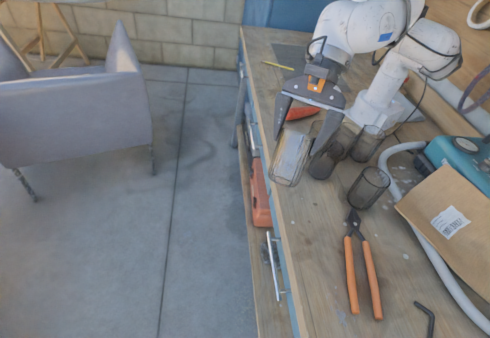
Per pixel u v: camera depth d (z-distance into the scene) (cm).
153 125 207.9
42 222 141.8
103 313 117.0
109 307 118.8
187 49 265.7
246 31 139.8
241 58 243.8
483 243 61.6
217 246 145.6
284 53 126.2
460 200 63.3
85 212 149.2
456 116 91.7
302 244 57.7
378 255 58.3
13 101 107.2
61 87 111.5
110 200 156.6
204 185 173.6
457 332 49.4
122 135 139.5
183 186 170.8
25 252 130.2
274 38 138.2
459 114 91.3
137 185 166.6
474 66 86.4
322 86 44.3
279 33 144.2
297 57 125.1
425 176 75.6
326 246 58.2
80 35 248.3
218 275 134.9
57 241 136.0
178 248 141.9
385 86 81.3
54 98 112.9
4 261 126.2
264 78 107.0
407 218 61.7
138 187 165.6
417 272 56.8
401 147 80.3
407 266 57.4
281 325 103.6
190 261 138.0
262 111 90.7
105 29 246.3
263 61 116.5
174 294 126.1
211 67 281.5
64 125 122.4
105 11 235.6
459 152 68.0
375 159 81.0
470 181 63.3
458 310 52.3
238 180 180.5
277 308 107.6
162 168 178.9
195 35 256.6
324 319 47.9
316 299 50.1
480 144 71.8
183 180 174.2
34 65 243.4
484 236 61.2
